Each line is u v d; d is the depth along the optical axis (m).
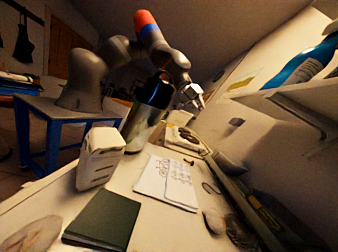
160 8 1.053
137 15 0.404
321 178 0.239
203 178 0.371
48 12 1.402
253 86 0.662
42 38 1.497
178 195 0.240
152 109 0.260
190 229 0.190
